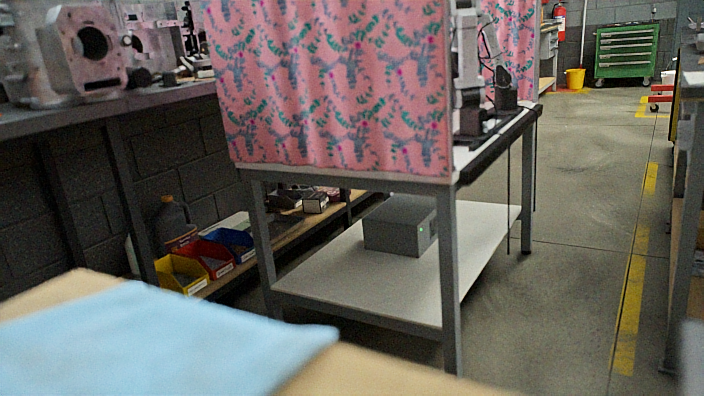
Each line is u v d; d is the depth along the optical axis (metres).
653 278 2.101
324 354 0.426
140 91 1.598
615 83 6.742
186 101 1.795
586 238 2.508
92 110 1.402
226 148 2.680
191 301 0.533
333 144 1.479
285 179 1.656
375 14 1.277
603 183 3.216
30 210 1.869
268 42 1.470
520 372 1.645
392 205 2.168
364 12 1.290
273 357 0.402
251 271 2.174
